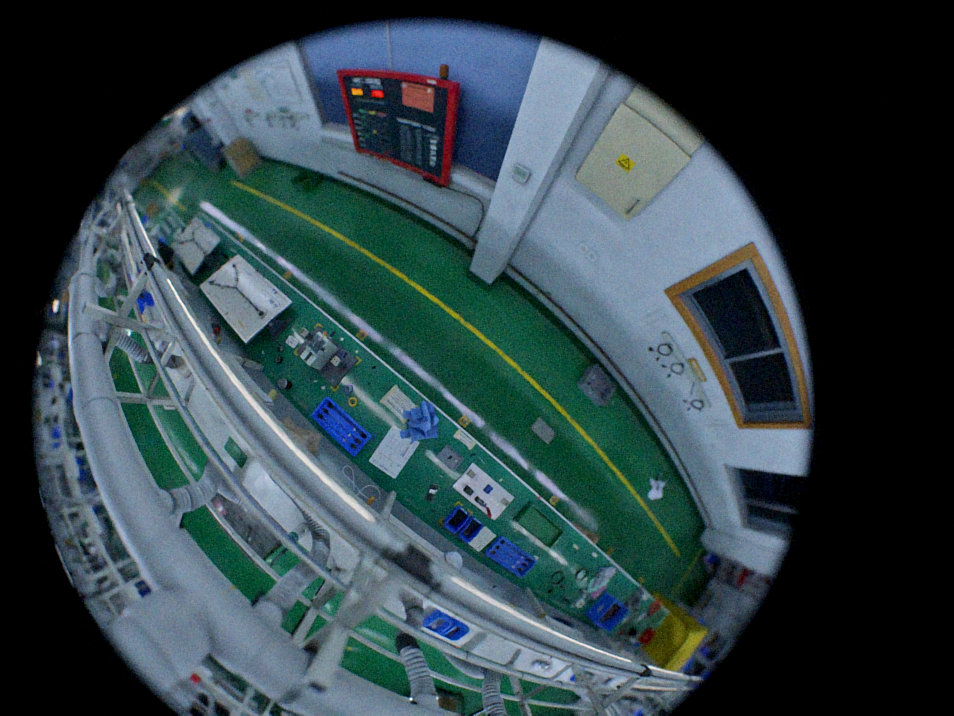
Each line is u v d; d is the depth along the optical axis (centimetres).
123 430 38.0
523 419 241.2
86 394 28.4
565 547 157.0
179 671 13.0
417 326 245.1
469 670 89.7
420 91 78.2
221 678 131.4
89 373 31.2
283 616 45.8
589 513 236.5
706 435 148.1
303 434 160.4
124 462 32.8
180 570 29.6
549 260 175.8
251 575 232.6
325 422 160.4
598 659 40.3
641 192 64.1
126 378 244.2
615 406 241.7
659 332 136.8
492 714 45.3
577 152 76.4
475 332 244.8
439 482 159.6
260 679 24.3
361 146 156.6
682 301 100.2
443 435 160.9
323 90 100.4
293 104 118.6
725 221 38.6
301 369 162.8
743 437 101.3
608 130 47.1
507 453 239.8
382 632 230.1
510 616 43.0
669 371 152.7
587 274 156.7
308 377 162.5
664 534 233.5
